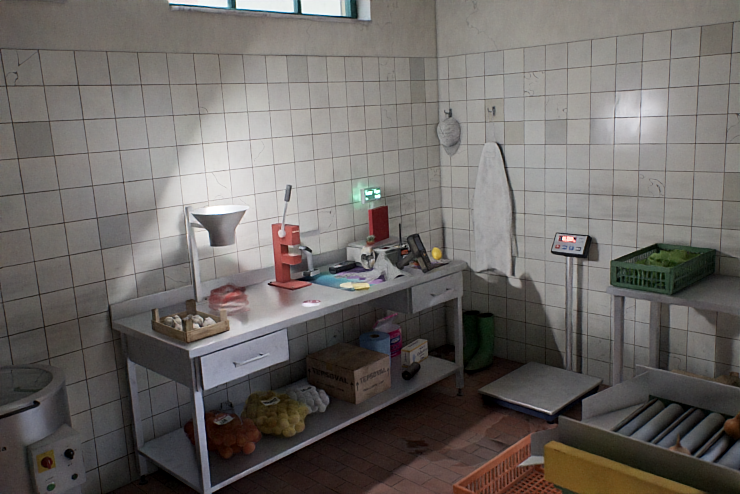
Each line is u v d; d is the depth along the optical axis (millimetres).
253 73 3784
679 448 1800
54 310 3161
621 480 1682
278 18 3871
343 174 4334
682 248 3878
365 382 3849
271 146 3919
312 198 4174
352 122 4342
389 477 3429
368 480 3412
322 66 4123
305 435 3490
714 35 3598
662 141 3872
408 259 3986
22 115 2982
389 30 4498
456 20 4692
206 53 3576
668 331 4042
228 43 3662
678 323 3992
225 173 3723
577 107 4186
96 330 3310
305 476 3481
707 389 2093
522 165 4524
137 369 3481
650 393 2222
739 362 3799
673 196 3883
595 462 1728
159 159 3445
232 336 3014
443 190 5023
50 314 3151
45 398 2583
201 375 2927
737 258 3710
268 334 3154
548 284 4546
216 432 3365
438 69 4862
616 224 4145
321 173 4204
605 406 2282
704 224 3795
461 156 4856
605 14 3977
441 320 5200
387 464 3553
